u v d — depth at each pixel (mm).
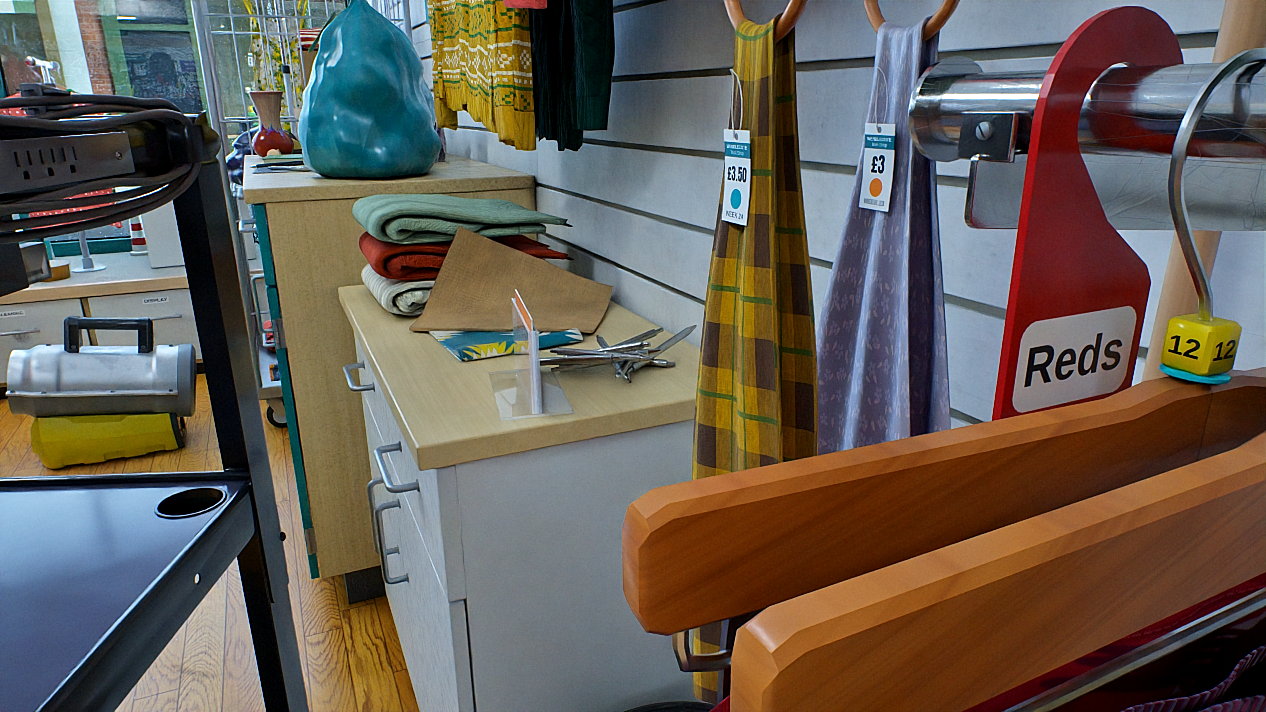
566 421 868
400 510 1203
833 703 134
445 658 965
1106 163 287
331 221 1552
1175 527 168
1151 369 491
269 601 894
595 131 1369
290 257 1539
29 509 833
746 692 132
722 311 517
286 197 1504
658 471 944
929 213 525
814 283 872
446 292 1271
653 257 1230
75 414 2458
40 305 3008
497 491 862
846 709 136
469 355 1067
